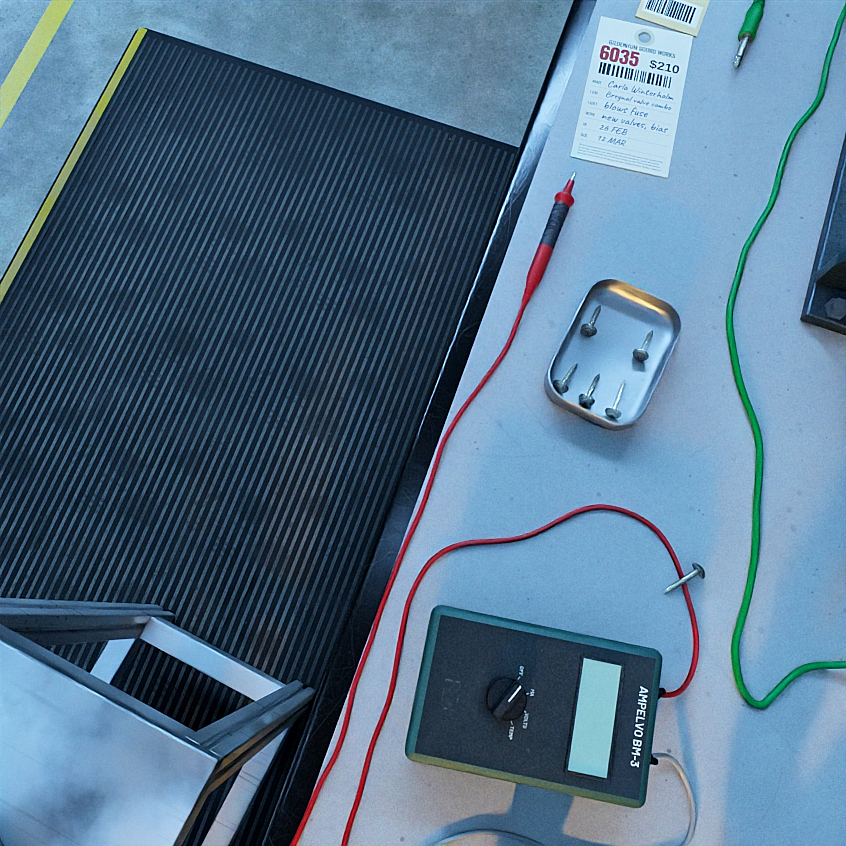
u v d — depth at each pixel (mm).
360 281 1419
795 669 494
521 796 474
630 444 532
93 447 1330
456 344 549
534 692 450
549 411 537
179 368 1370
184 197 1453
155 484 1316
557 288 560
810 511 524
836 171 587
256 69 1529
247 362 1375
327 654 1253
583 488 524
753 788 479
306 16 1569
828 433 538
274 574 1284
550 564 510
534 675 452
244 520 1304
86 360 1368
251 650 1251
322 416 1354
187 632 1151
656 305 546
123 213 1442
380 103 1517
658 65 609
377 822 469
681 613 504
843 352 553
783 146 595
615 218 576
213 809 1192
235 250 1429
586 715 447
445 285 1422
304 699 1094
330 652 1254
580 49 613
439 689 449
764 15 625
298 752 482
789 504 524
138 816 613
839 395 545
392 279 1423
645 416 538
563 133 593
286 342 1387
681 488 525
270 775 1206
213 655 1116
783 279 567
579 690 450
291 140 1491
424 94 1530
